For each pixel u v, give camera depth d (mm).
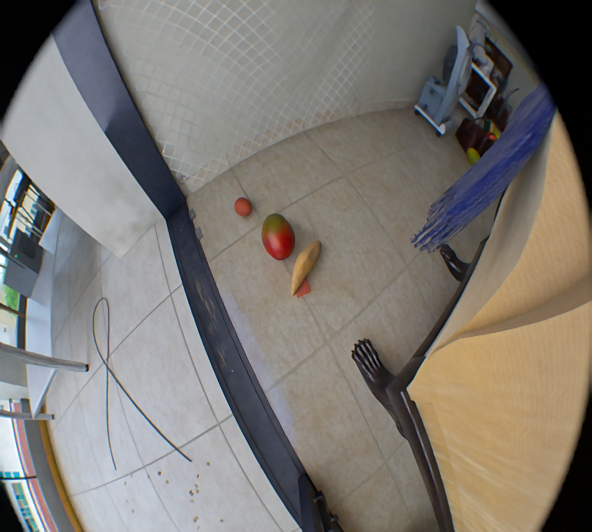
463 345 134
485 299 107
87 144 259
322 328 595
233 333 597
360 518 441
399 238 661
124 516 408
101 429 508
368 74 622
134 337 601
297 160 753
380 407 532
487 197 70
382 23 344
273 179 729
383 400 451
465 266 541
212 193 726
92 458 464
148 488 466
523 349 54
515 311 68
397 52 499
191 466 500
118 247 627
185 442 520
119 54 147
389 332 584
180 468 497
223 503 471
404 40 419
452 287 611
